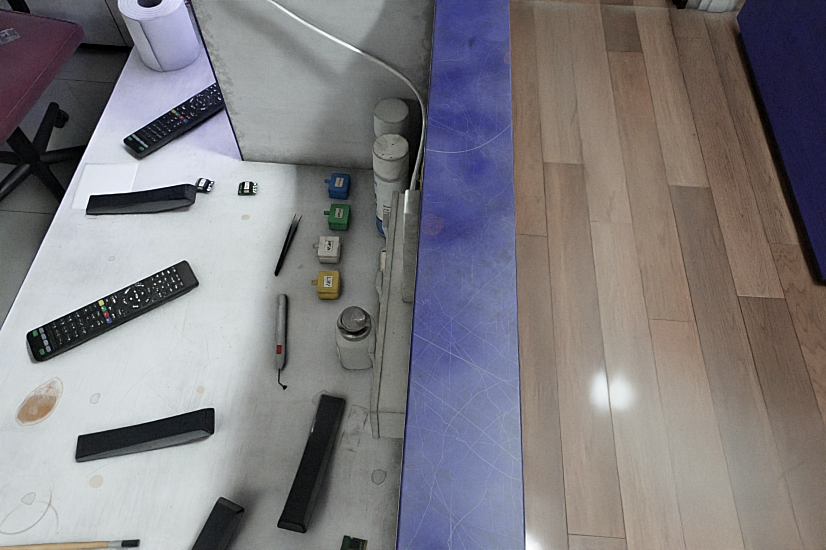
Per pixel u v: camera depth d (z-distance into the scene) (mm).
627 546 1451
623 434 1591
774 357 1718
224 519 715
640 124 2186
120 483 770
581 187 2026
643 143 2137
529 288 1815
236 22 814
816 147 1863
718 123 2196
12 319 885
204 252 954
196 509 756
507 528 333
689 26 2480
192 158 1055
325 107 934
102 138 1073
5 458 784
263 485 772
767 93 2152
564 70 2327
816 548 1463
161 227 977
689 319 1775
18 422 808
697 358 1710
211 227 979
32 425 806
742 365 1703
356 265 949
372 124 958
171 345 870
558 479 1526
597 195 2010
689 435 1594
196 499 762
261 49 848
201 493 766
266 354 866
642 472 1541
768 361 1711
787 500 1517
